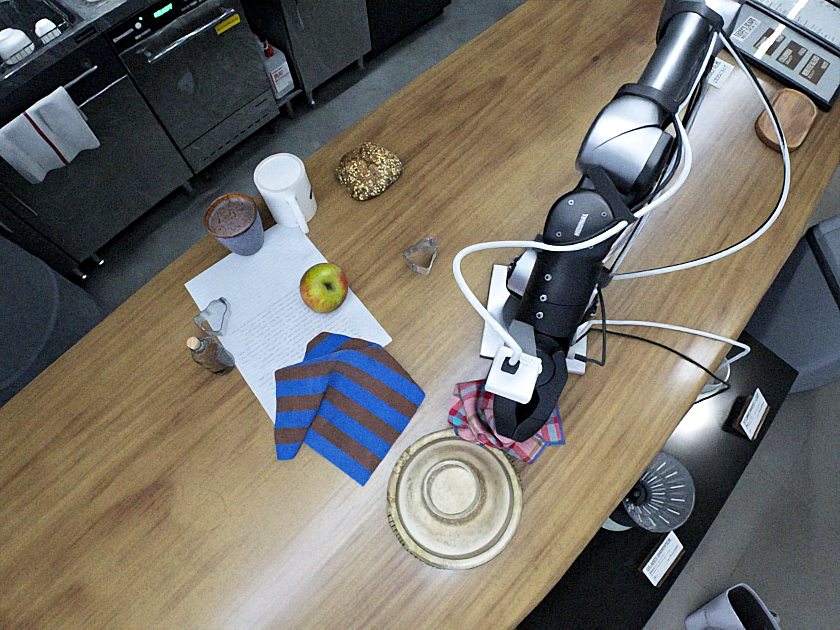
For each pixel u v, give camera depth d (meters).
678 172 0.835
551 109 0.901
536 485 0.621
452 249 0.773
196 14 1.462
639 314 0.720
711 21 0.399
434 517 0.551
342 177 0.819
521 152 0.856
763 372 0.952
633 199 0.407
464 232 0.786
